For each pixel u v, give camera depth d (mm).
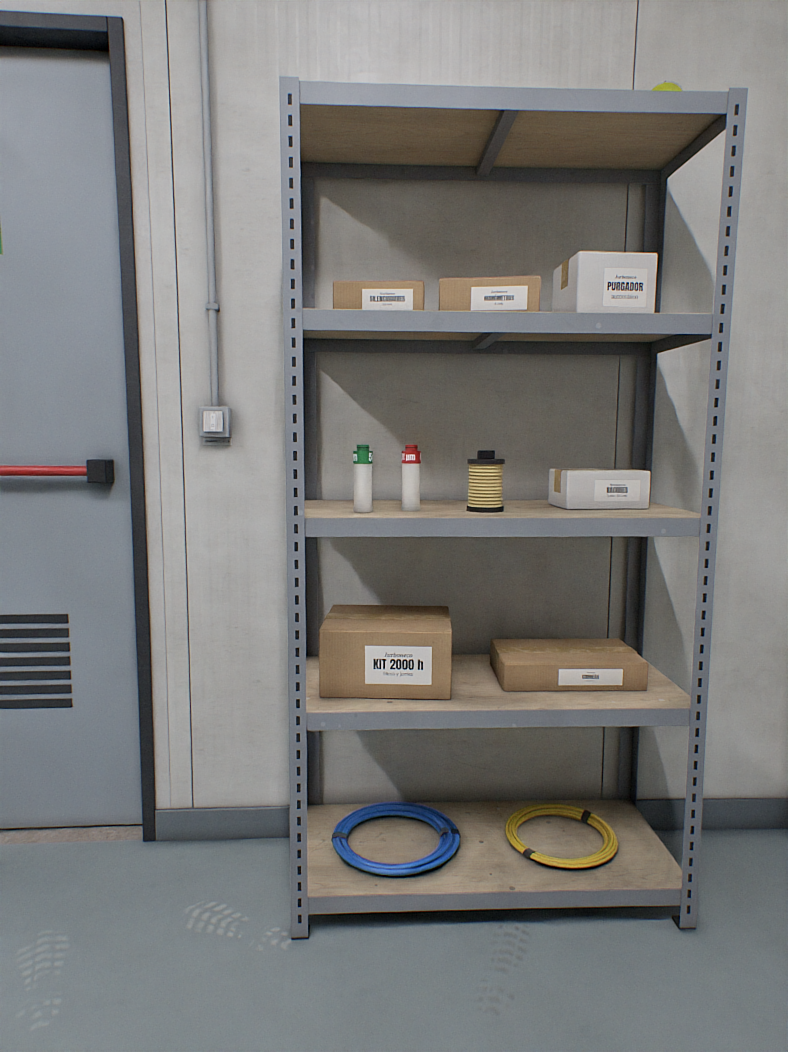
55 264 1852
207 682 1941
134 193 1779
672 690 1686
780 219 1867
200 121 1768
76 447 1911
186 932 1622
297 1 1747
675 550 1962
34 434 1901
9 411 1891
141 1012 1404
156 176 1778
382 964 1527
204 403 1851
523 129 1579
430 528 1504
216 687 1944
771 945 1600
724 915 1694
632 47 1798
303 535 1489
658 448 1925
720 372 1491
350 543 1914
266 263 1816
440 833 1800
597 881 1652
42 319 1867
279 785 1987
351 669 1609
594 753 2022
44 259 1849
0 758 2003
